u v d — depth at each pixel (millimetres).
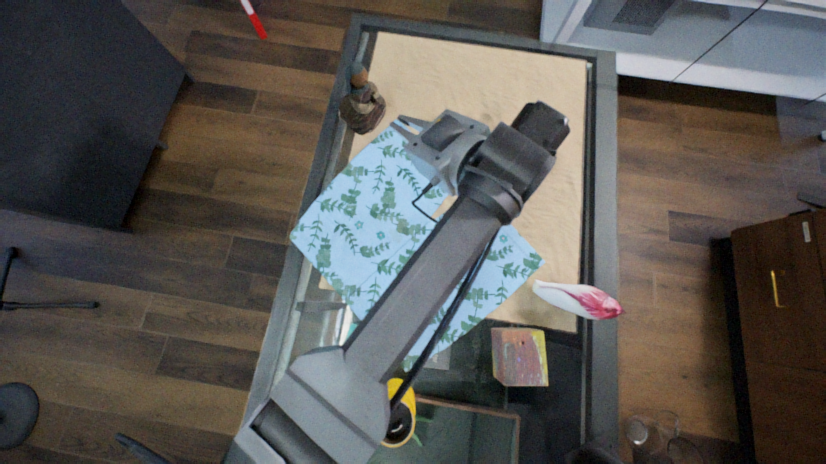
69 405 1368
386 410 235
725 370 1420
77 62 1226
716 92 1803
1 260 1529
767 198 1637
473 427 736
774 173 1674
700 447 1341
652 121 1753
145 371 1404
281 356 577
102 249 1546
